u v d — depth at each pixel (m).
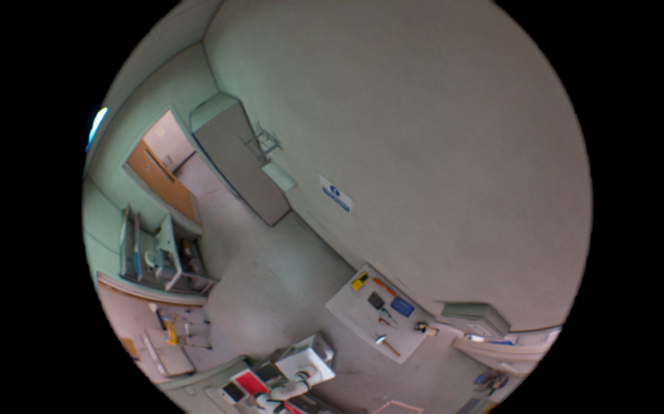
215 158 1.007
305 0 0.129
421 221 0.430
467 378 0.747
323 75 0.312
